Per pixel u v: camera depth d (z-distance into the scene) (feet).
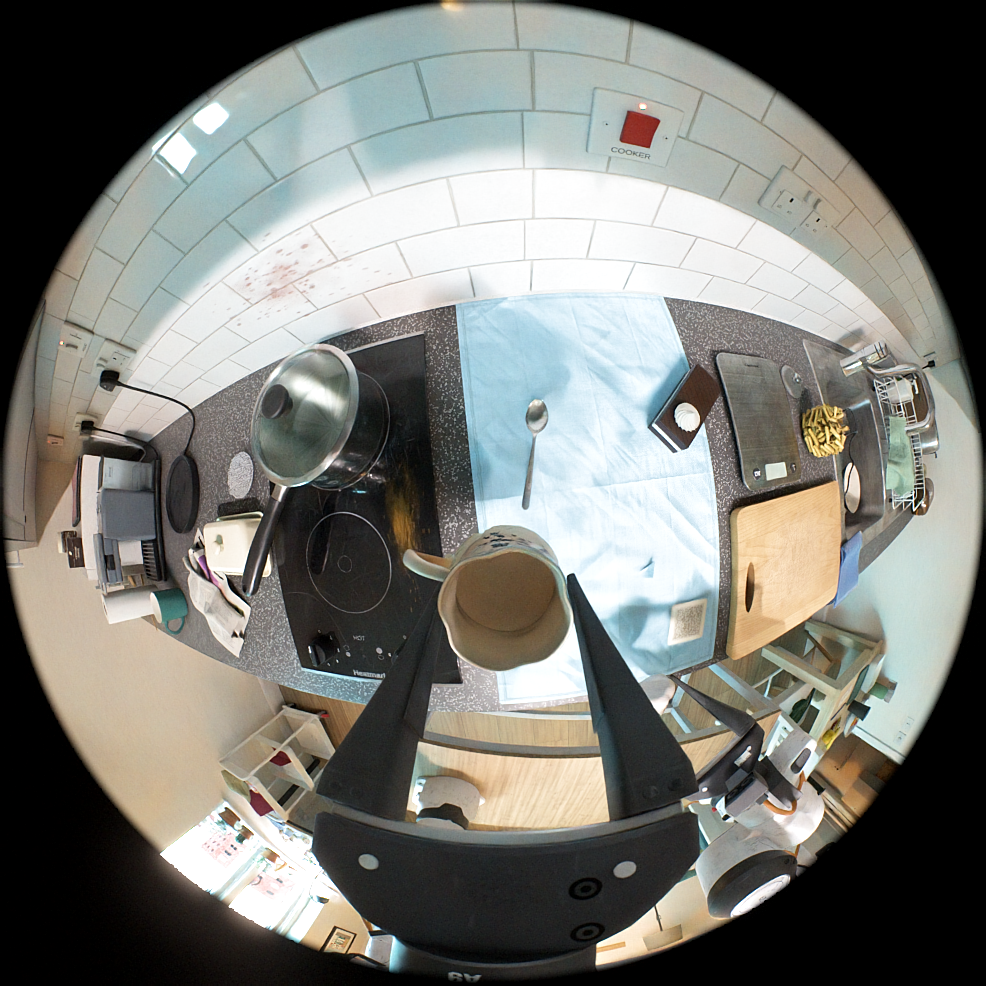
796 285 0.746
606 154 0.427
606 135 0.346
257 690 3.772
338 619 1.252
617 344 1.229
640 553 1.179
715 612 1.126
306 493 1.295
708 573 1.143
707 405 1.050
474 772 1.614
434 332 1.303
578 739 3.878
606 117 0.272
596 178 0.558
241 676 3.523
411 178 0.540
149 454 1.533
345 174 0.446
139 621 1.707
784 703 2.173
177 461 1.389
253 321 0.984
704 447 1.174
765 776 0.337
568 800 1.528
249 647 1.318
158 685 1.574
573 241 0.907
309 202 0.503
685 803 1.381
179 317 0.654
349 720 4.207
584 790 1.527
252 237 0.525
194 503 1.353
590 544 1.199
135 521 1.131
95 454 1.038
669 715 3.754
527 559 0.747
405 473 1.257
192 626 1.383
